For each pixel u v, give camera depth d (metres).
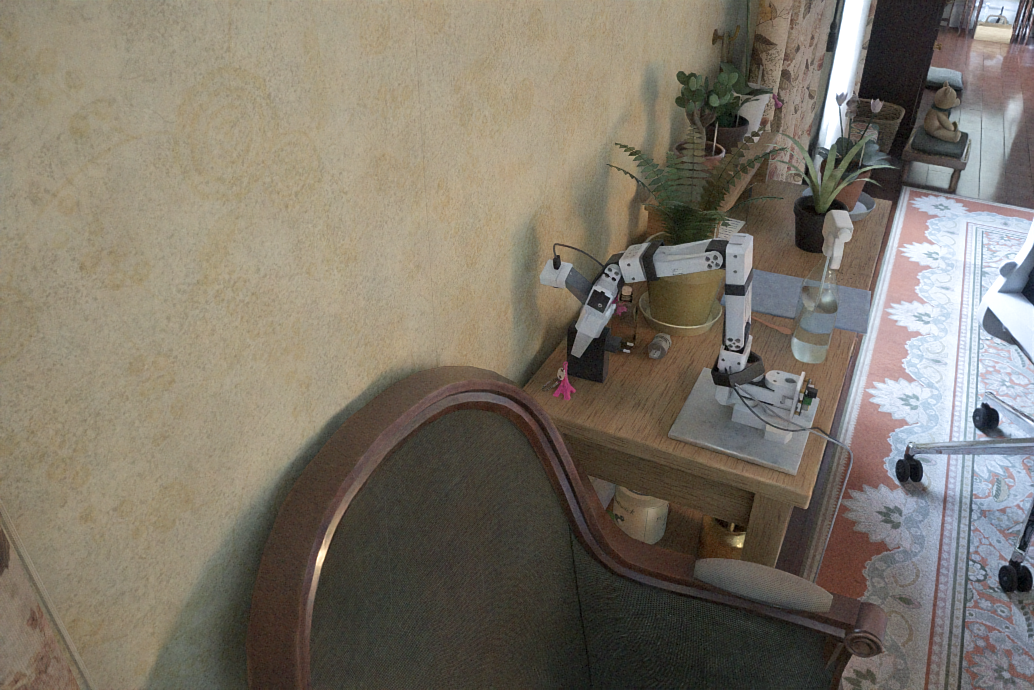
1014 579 1.761
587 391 1.179
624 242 1.535
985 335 2.677
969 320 2.755
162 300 0.565
